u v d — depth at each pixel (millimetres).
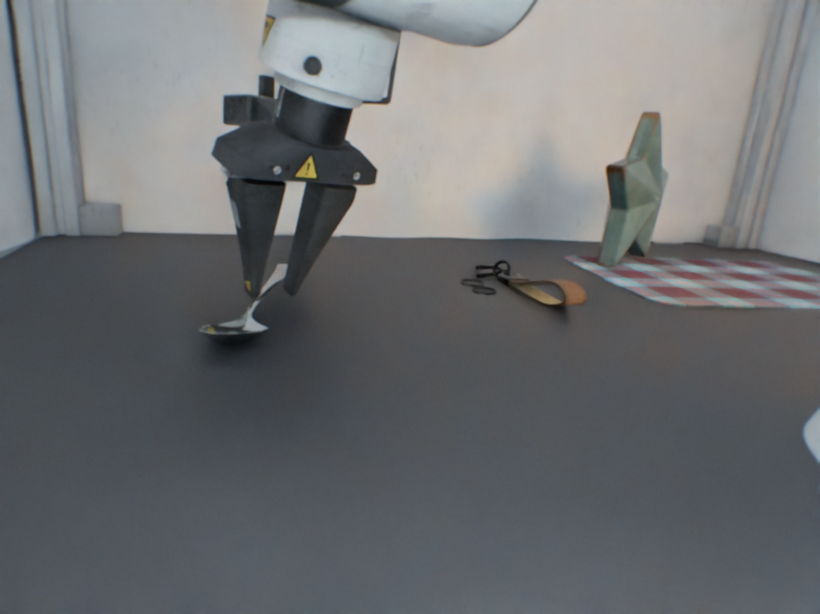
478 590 177
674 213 946
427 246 756
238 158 359
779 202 909
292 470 233
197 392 295
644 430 289
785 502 236
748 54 884
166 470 227
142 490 214
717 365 390
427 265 639
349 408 290
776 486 247
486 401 309
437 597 173
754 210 931
